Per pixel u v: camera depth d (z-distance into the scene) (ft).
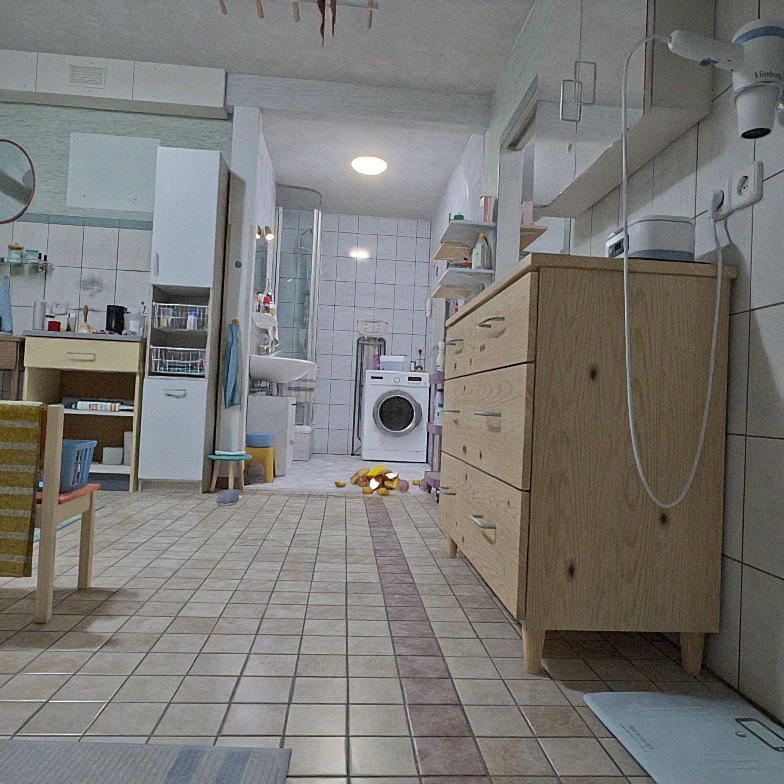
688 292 4.065
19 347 10.379
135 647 4.134
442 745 3.114
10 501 4.403
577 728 3.344
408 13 9.630
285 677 3.793
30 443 4.442
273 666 3.940
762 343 3.802
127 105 11.591
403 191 17.681
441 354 12.001
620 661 4.280
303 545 7.254
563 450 3.969
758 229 3.892
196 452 10.676
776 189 3.743
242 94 11.642
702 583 4.024
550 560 3.945
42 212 11.656
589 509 3.974
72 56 11.290
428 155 15.056
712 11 4.476
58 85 11.257
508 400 4.359
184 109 11.645
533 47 9.204
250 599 5.225
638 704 3.498
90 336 10.403
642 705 3.488
